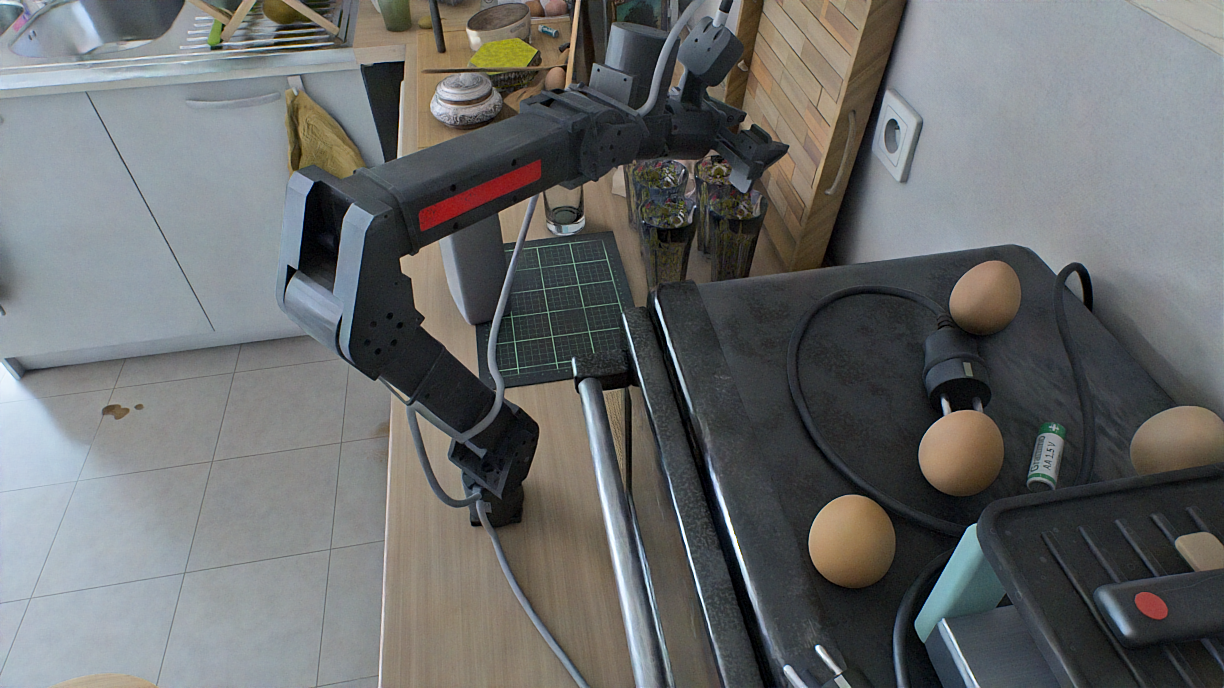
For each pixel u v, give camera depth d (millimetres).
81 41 2013
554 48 1545
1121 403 497
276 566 1809
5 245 1938
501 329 1032
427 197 525
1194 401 545
